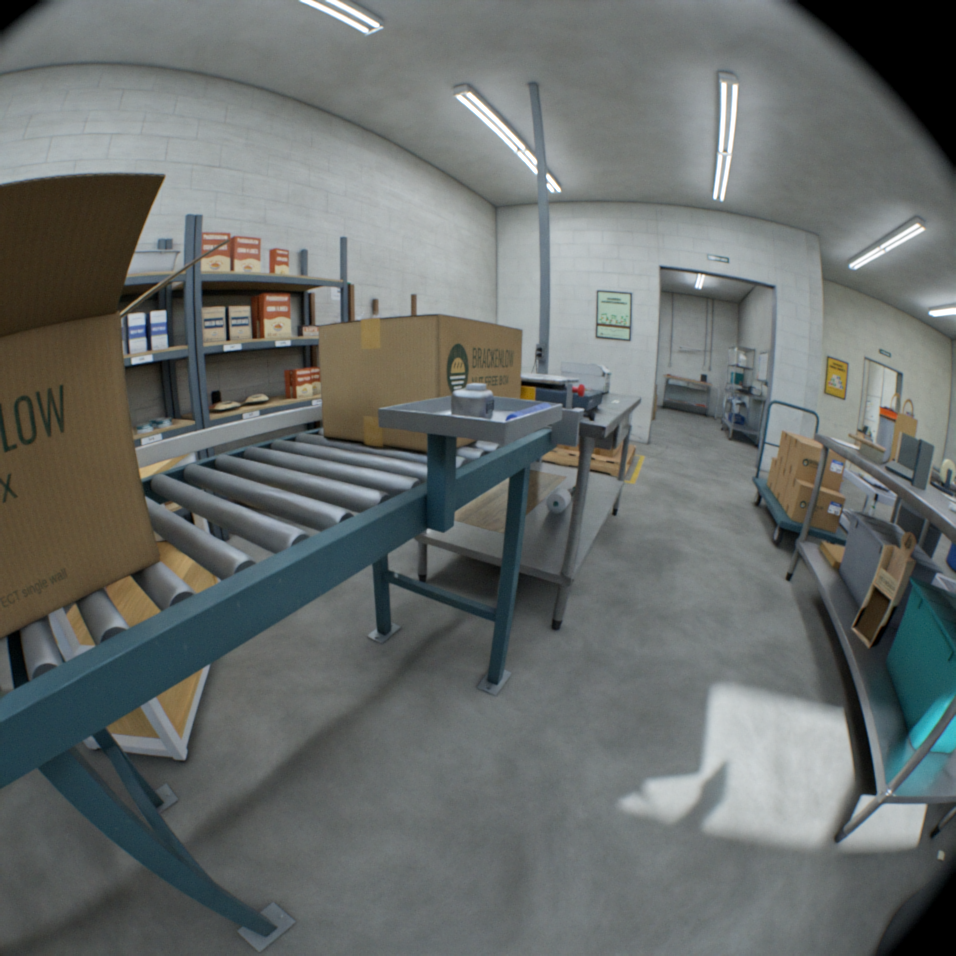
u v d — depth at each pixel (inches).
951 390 73.85
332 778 35.65
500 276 197.66
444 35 45.43
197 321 66.64
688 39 23.13
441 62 58.00
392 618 61.85
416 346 26.37
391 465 27.53
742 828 23.20
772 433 142.62
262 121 69.18
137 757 33.73
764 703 37.77
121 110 37.96
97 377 10.45
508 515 39.43
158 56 31.52
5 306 6.09
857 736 25.68
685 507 104.72
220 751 37.11
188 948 15.38
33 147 26.38
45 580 10.10
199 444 27.98
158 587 12.91
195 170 63.30
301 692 46.97
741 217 110.09
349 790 34.42
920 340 85.93
